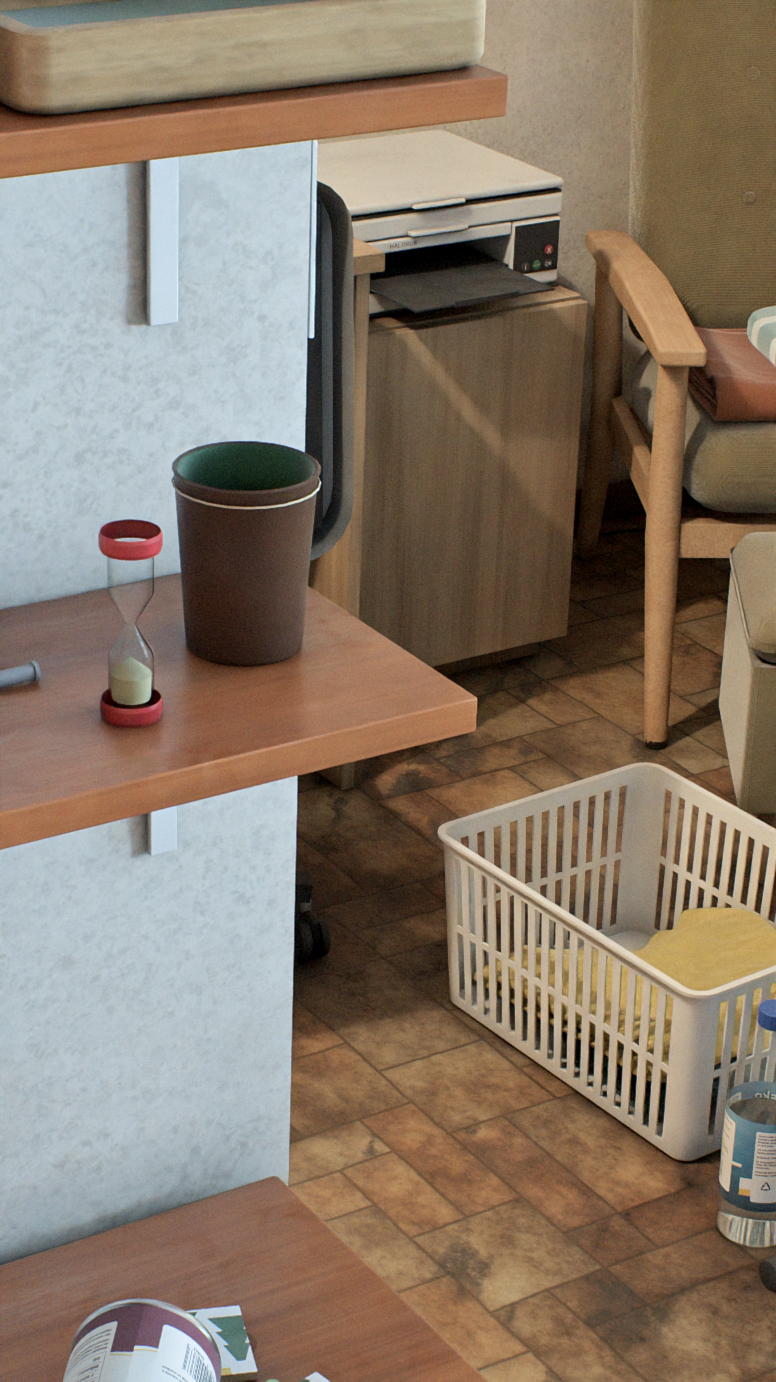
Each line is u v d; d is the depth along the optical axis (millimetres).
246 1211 1614
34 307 1382
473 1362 2777
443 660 4106
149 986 1575
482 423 3985
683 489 4853
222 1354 1489
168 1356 1383
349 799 3843
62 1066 1563
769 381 3994
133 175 1384
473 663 4232
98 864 1526
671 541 3914
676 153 4285
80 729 1311
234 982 1607
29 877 1505
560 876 3439
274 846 1586
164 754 1291
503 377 3975
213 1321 1514
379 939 3508
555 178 3972
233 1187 1664
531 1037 3254
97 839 1519
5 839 1240
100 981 1556
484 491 4032
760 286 4323
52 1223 1601
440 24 1220
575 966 3143
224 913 1585
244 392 1465
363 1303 1541
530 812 3376
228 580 1357
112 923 1545
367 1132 3129
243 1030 1624
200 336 1438
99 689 1350
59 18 1274
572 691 4175
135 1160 1616
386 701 1348
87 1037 1565
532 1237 2964
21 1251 1596
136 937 1558
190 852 1556
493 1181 3053
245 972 1609
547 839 3758
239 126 1172
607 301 4332
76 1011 1554
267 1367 1490
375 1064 3253
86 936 1539
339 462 3028
